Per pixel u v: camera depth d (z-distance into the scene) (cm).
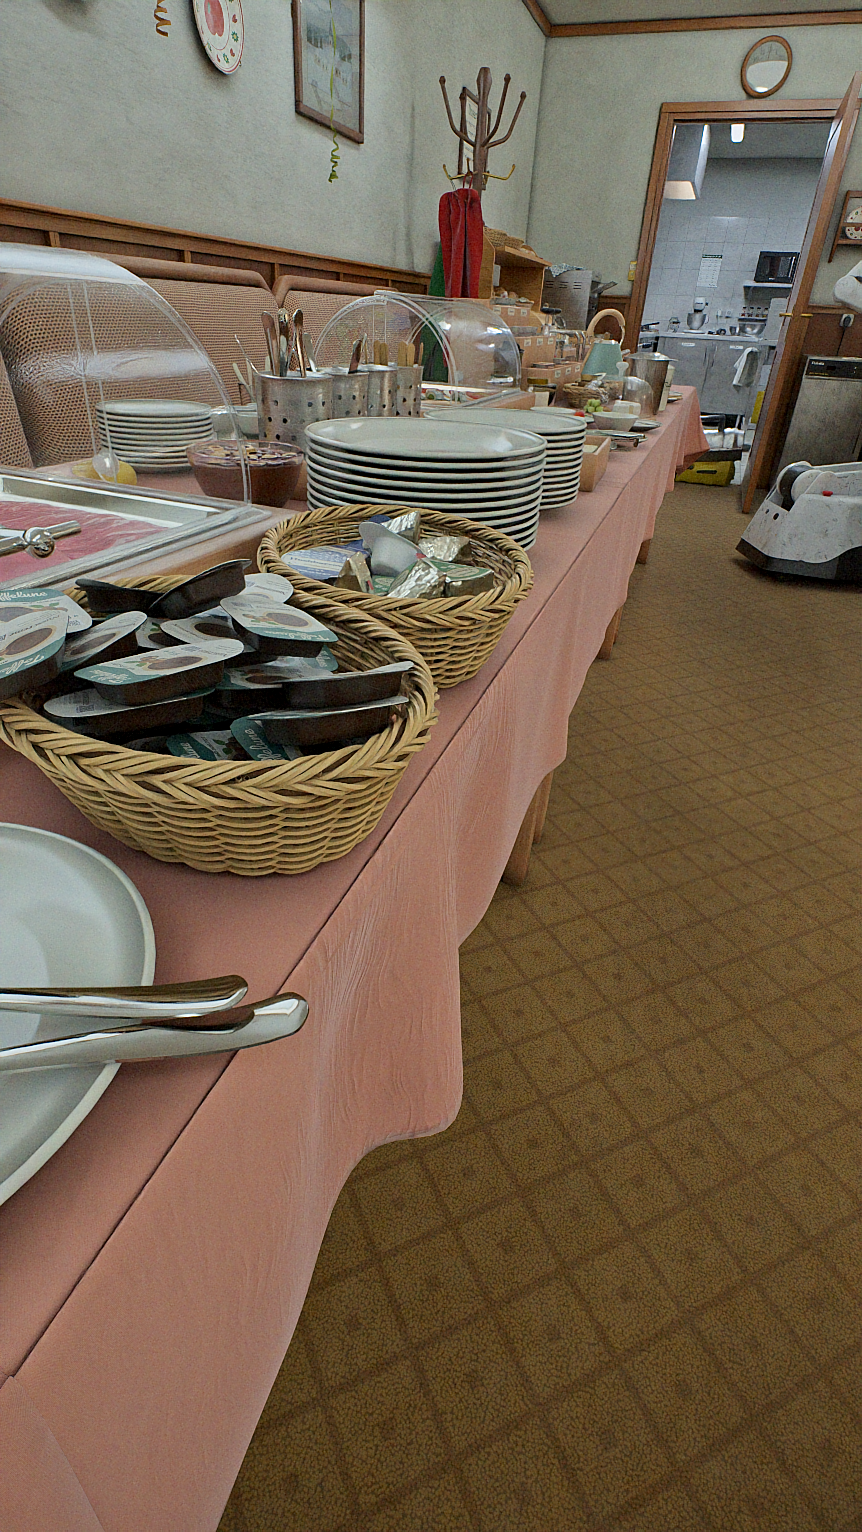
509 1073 112.2
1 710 30.9
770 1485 73.6
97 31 167.6
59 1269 19.8
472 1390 79.0
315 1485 72.0
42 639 31.5
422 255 358.7
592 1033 119.3
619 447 154.1
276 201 242.3
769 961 134.8
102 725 30.1
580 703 221.7
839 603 316.0
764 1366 82.1
